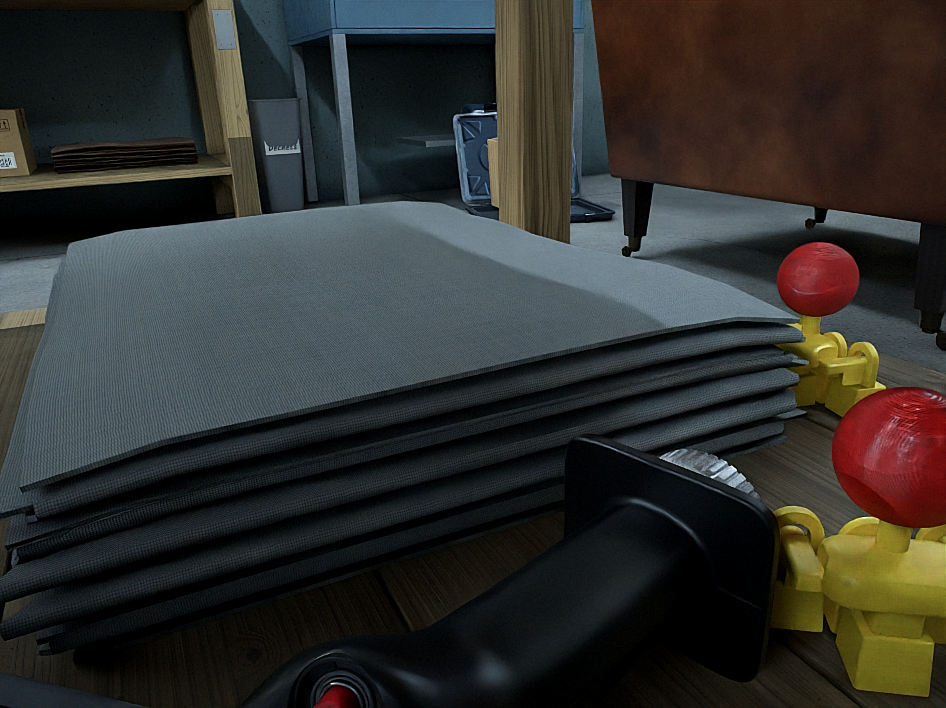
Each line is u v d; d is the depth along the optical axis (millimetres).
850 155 1172
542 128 875
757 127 1316
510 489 336
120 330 376
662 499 259
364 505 313
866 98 1115
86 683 269
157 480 265
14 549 265
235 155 2117
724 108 1368
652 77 1508
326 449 297
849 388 451
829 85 1161
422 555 336
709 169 1457
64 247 2182
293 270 490
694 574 247
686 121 1467
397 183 3041
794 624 283
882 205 1154
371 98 2888
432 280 463
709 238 2008
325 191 2920
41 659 282
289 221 658
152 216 2670
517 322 369
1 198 2451
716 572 250
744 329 381
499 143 924
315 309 402
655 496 261
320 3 2215
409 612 300
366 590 314
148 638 289
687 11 1364
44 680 272
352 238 590
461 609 221
